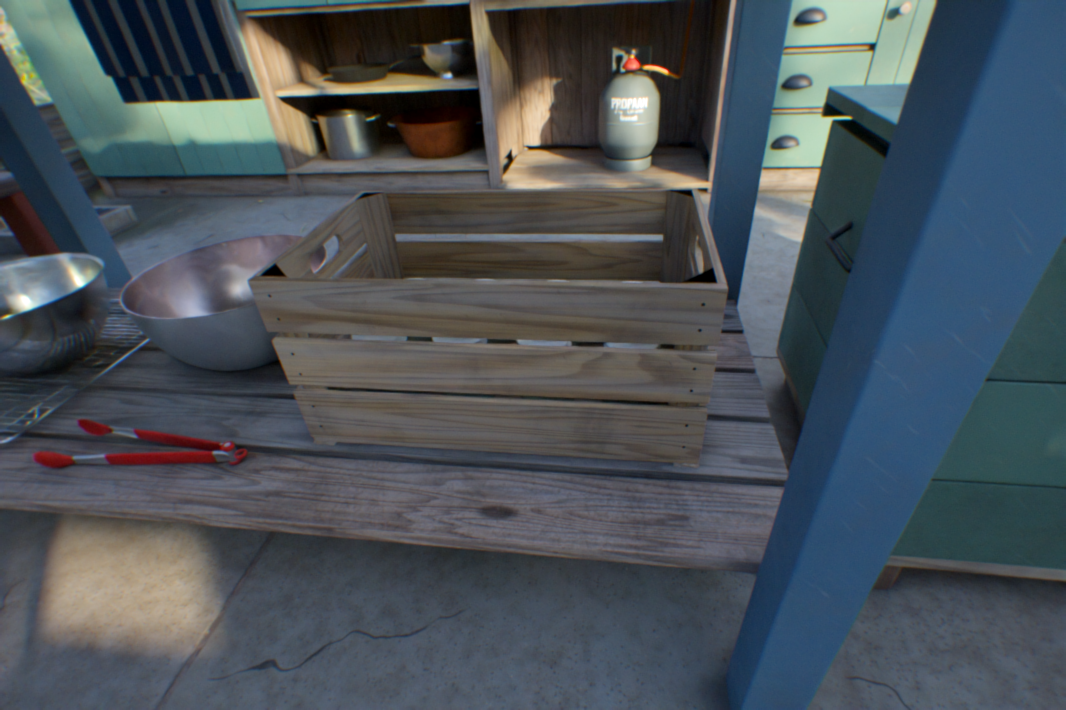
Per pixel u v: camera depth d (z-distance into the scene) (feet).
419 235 6.290
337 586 2.592
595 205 2.502
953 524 2.091
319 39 8.069
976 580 2.457
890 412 1.069
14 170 3.306
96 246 3.655
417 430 2.181
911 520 2.109
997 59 0.715
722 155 2.716
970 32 0.756
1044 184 0.795
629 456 2.121
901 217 0.922
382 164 7.510
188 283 3.028
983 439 1.837
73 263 3.026
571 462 2.154
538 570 2.612
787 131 6.401
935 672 2.148
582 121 8.432
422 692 2.179
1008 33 0.698
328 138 7.690
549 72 8.101
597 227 2.564
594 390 1.937
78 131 7.600
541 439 2.117
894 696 2.084
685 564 1.803
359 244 2.587
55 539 2.911
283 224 6.857
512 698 2.144
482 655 2.290
